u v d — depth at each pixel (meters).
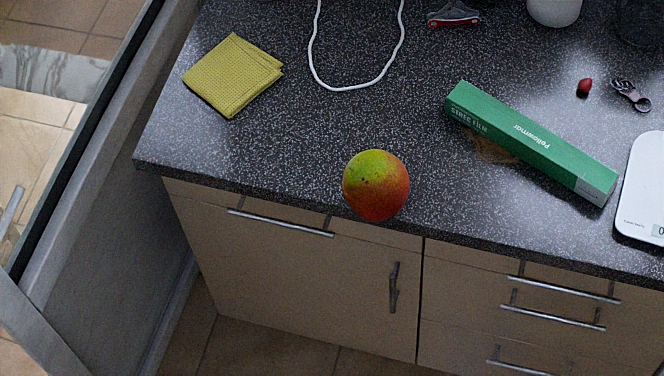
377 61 1.663
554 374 1.904
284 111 1.620
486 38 1.677
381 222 1.528
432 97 1.618
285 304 2.091
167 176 1.611
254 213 1.650
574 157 1.487
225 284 2.093
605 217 1.484
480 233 1.484
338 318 2.071
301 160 1.569
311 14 1.726
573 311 1.703
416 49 1.672
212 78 1.652
